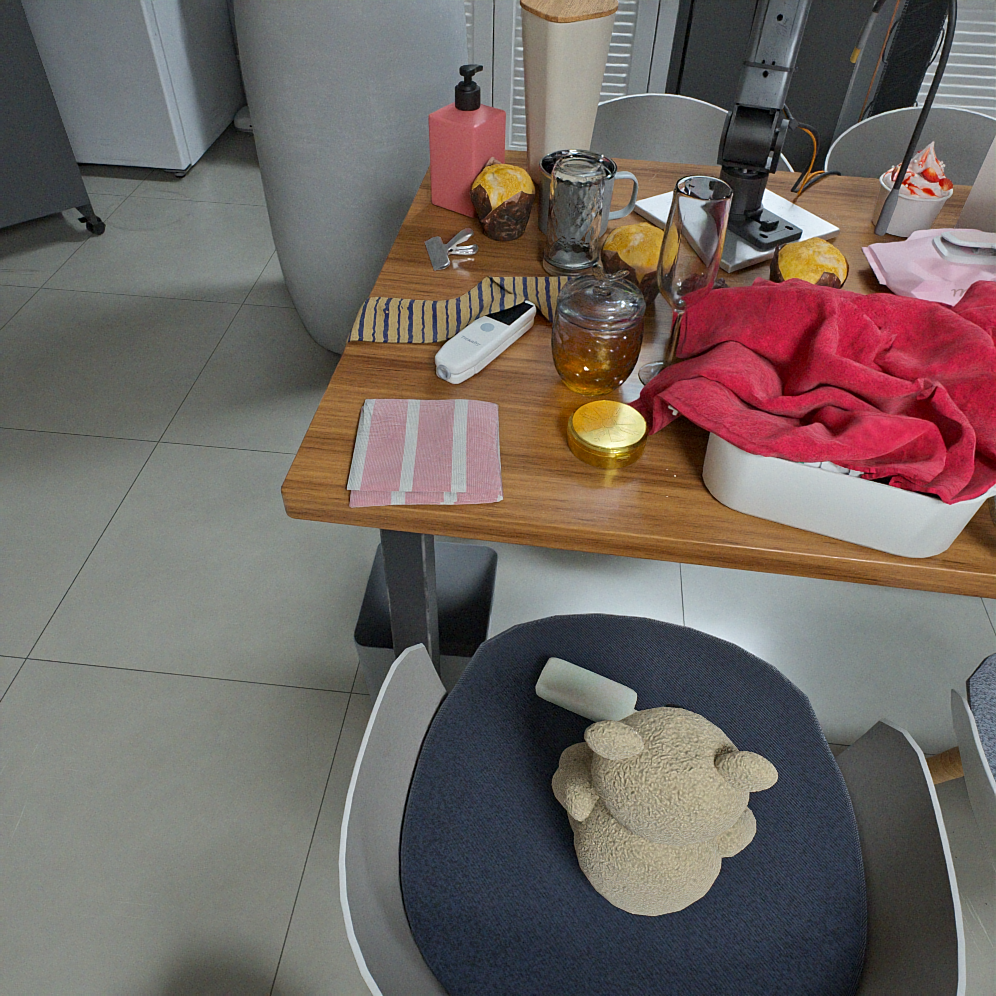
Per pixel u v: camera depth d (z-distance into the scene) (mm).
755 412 731
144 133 2747
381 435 802
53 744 1362
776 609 1600
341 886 646
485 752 835
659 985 689
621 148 1816
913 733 1416
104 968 1130
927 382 690
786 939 717
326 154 1726
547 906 732
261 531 1711
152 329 2224
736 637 1550
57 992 1108
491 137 1097
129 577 1616
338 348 2136
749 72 998
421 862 757
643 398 831
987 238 990
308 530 1716
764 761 575
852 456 675
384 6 1558
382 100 1659
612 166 1084
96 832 1261
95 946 1149
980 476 680
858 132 1769
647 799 585
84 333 2202
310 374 2099
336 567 1647
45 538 1683
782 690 897
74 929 1164
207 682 1453
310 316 2086
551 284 1004
